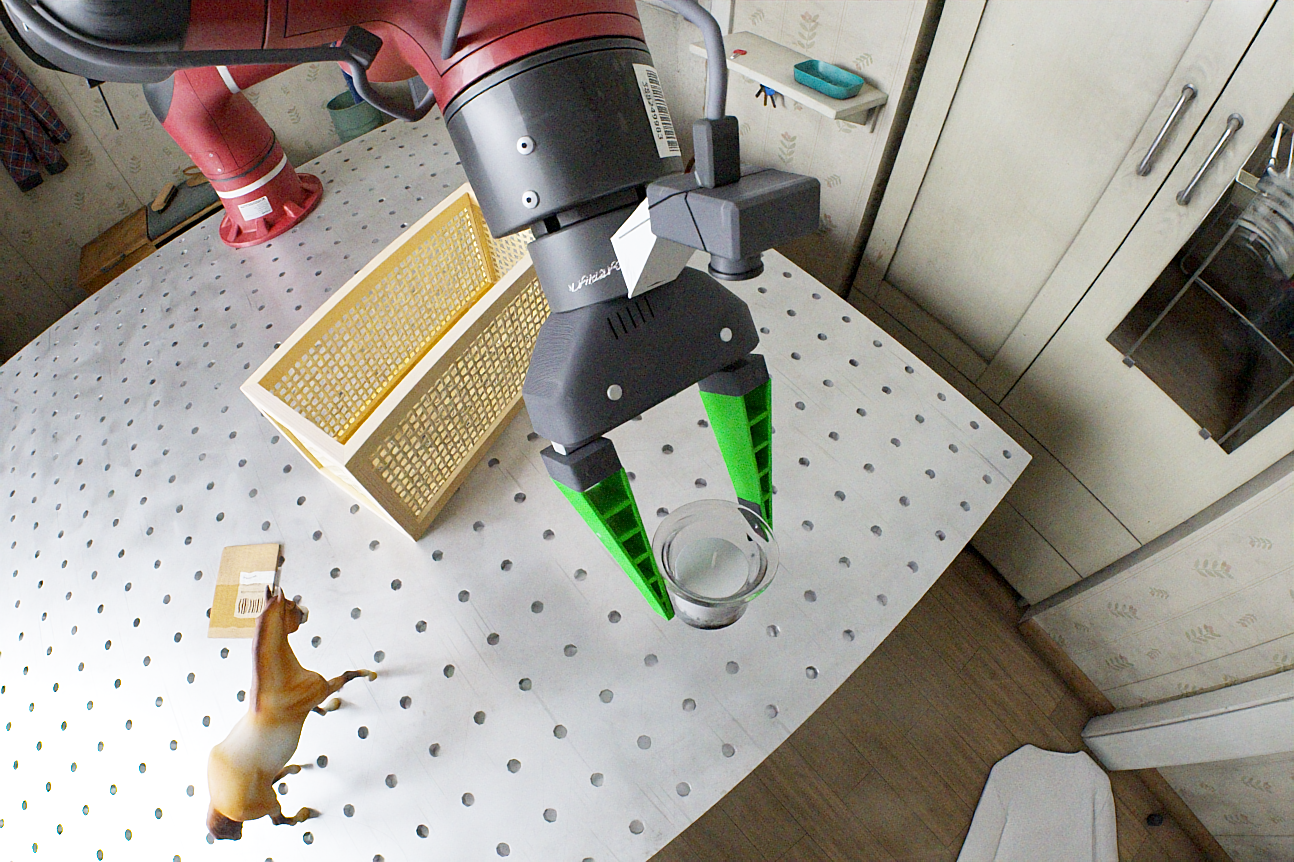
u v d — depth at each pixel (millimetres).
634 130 170
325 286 732
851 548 530
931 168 885
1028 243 811
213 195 1608
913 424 604
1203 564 752
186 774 403
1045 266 807
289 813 397
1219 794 836
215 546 528
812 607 501
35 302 1521
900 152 910
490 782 423
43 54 102
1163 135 505
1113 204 644
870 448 588
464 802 419
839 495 570
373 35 140
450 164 885
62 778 380
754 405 269
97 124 1327
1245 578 681
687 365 221
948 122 802
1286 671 624
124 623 476
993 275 907
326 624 490
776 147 1124
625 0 161
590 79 158
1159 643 905
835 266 1199
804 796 1109
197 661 462
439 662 476
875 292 1171
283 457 586
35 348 708
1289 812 669
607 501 232
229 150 676
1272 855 725
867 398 622
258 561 516
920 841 1038
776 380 634
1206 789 868
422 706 455
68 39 82
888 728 1178
